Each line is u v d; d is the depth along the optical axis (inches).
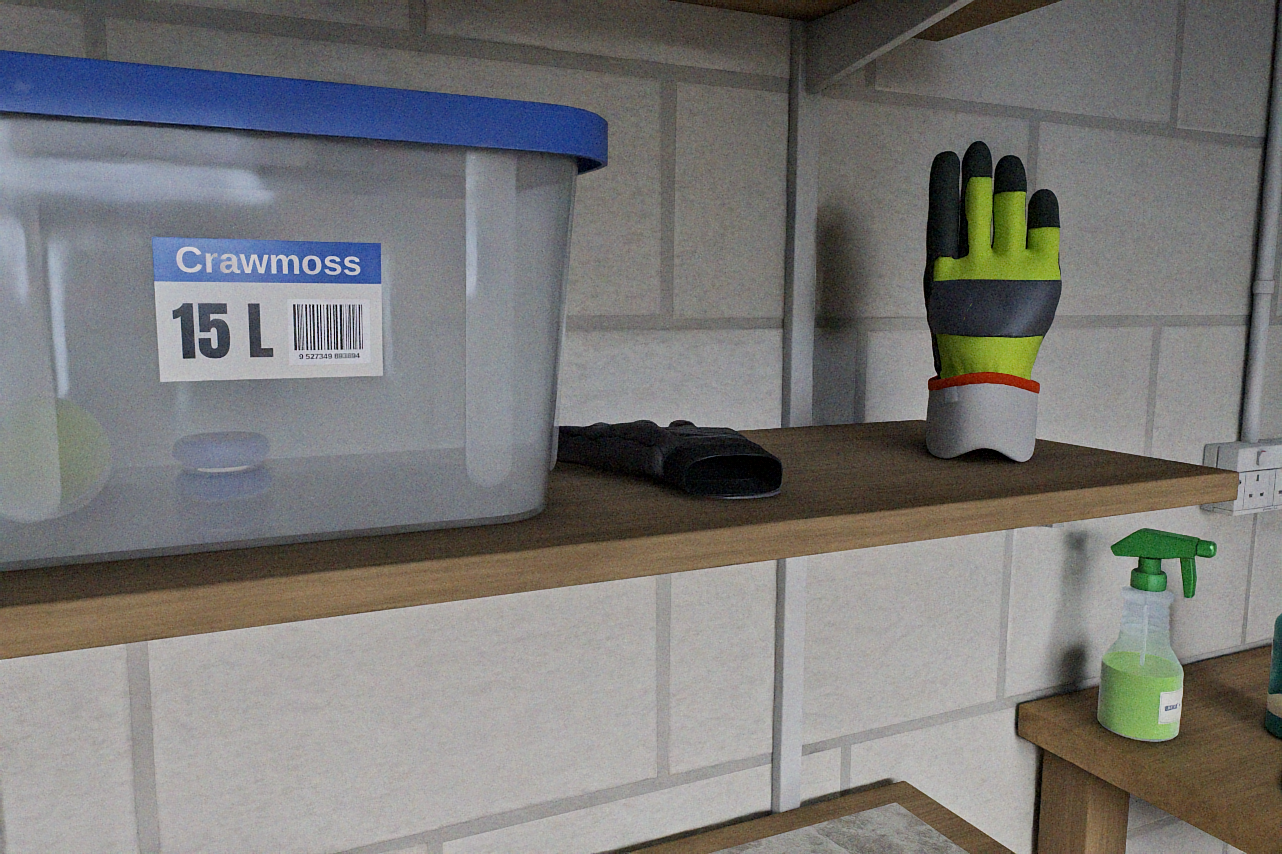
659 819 38.12
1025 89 41.62
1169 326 47.41
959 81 40.04
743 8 34.05
